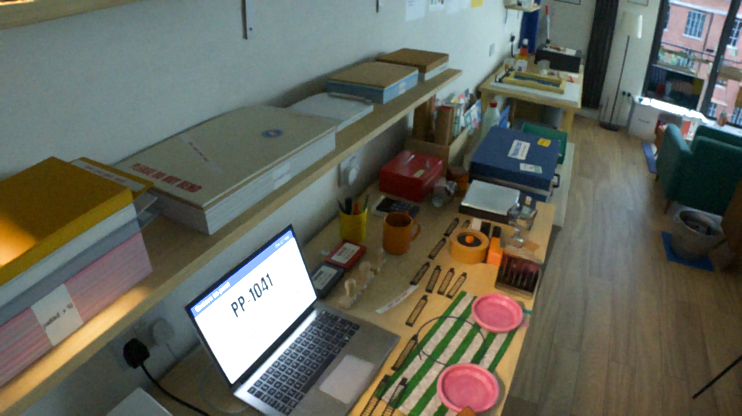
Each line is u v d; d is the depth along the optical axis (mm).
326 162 740
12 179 429
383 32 1370
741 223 2330
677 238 2671
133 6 564
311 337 915
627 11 4476
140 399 578
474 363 873
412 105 1046
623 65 4623
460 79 2413
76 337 371
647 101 4696
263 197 629
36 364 332
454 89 2346
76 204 386
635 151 4385
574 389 1786
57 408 579
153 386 803
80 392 623
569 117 2641
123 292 436
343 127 881
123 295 433
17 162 462
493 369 858
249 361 817
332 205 1368
